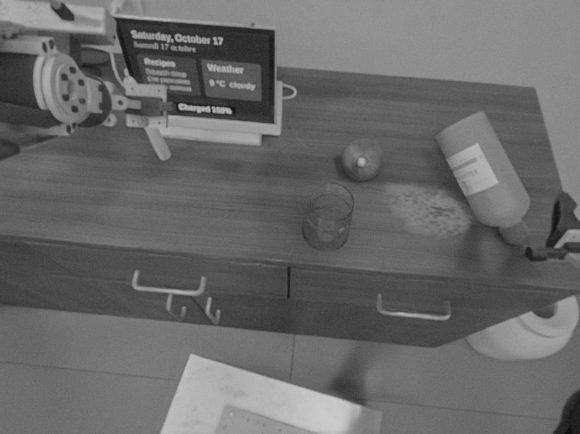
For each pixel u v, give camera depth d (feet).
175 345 4.280
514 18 2.139
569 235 1.202
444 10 2.136
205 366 2.748
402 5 2.133
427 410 4.031
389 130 2.337
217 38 1.863
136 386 4.079
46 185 2.107
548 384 4.174
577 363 4.281
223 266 2.090
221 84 2.045
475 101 2.463
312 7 2.194
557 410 4.057
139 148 2.236
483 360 4.275
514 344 3.632
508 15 2.127
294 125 2.340
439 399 4.082
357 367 4.213
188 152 2.230
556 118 2.791
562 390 4.148
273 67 1.950
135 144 2.249
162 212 2.044
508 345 3.679
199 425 2.576
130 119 1.379
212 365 2.752
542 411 4.049
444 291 2.120
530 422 3.999
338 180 2.162
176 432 2.554
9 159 2.181
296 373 4.172
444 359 4.271
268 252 1.951
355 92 2.478
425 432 3.937
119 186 2.113
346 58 2.490
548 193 2.151
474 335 4.075
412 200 2.111
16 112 0.902
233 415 2.608
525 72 2.457
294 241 1.982
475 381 4.172
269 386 2.696
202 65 1.974
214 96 2.103
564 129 2.885
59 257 2.230
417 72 2.537
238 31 1.830
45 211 2.033
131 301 3.176
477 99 2.472
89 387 4.066
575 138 2.962
